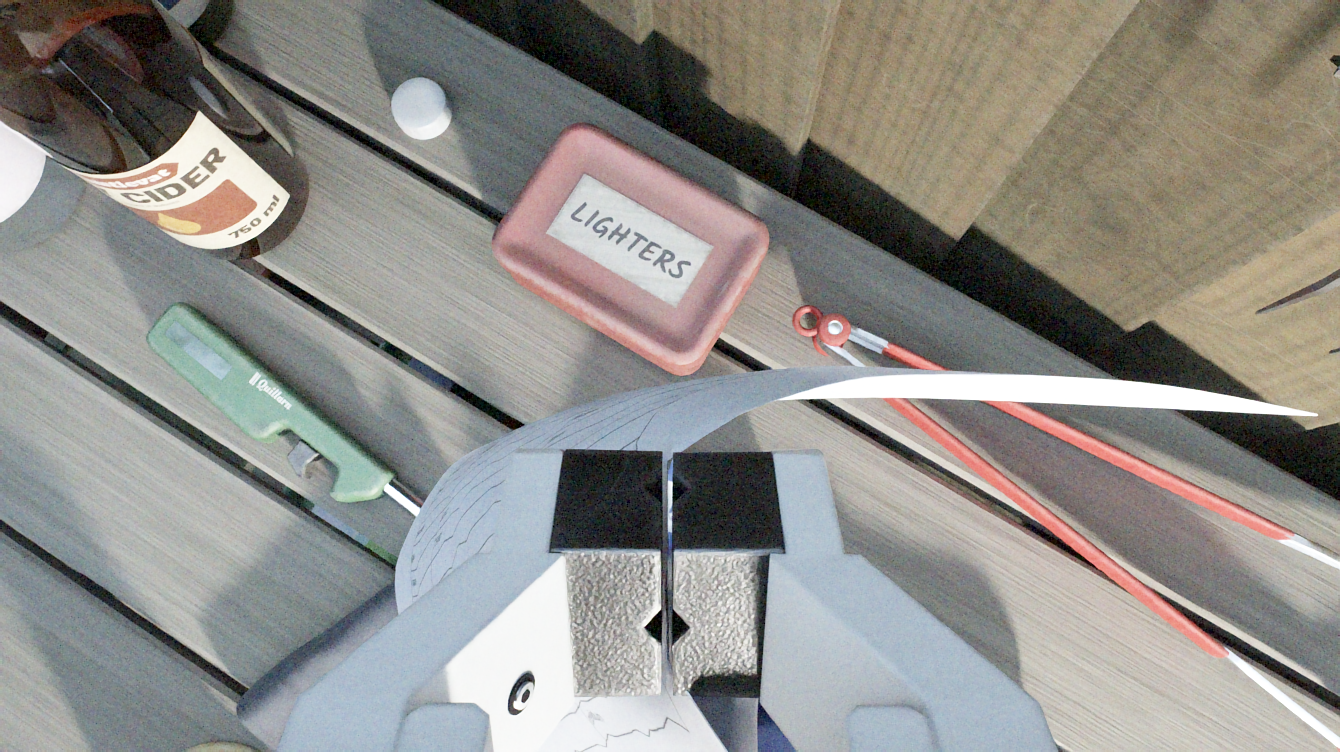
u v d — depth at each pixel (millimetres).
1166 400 238
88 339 561
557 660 92
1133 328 529
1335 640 504
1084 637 509
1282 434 544
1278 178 366
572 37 615
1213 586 511
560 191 520
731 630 93
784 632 89
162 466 545
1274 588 510
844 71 486
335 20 592
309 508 1028
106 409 553
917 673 75
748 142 601
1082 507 521
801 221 557
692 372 537
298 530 536
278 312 559
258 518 538
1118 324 537
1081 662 507
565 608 91
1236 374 526
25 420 553
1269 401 525
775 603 89
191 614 529
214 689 522
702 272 509
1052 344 540
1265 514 517
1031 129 420
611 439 142
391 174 572
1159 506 520
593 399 542
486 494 213
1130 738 499
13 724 522
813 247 554
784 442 534
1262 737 496
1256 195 382
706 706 484
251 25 594
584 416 193
